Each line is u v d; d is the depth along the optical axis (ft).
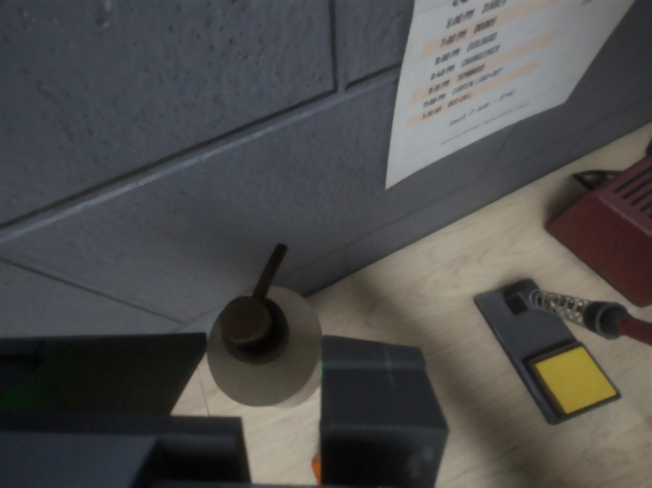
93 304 0.695
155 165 0.472
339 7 0.404
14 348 0.225
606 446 1.026
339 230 0.983
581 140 1.399
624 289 1.224
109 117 0.385
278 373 0.469
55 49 0.308
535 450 1.040
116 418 0.166
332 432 0.175
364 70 0.508
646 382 1.103
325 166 0.673
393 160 0.761
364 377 0.207
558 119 1.068
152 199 0.524
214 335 0.520
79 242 0.528
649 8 0.754
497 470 1.024
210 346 0.515
